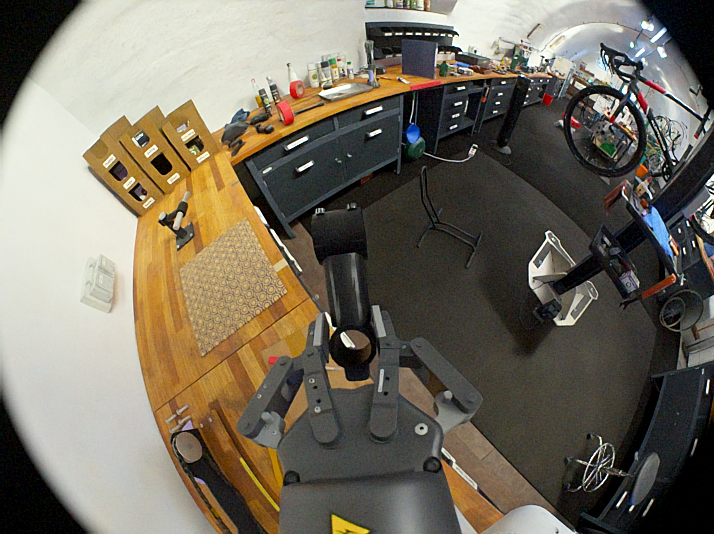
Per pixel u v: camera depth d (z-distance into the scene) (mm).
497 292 1287
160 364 437
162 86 644
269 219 1771
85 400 167
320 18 869
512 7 1028
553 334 1085
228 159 887
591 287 1163
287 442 77
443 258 1445
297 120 987
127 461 170
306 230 1669
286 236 1661
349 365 150
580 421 733
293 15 756
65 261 263
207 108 1024
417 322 1261
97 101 349
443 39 1476
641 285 1040
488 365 1080
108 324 388
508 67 1818
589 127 2624
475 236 1506
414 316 1280
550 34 1658
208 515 217
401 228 1591
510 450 790
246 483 280
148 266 622
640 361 732
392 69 1442
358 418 88
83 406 151
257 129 952
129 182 641
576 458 595
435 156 1998
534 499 541
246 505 232
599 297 1120
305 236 1642
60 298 211
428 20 1213
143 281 590
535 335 1109
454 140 2145
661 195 292
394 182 1840
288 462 68
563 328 1086
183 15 353
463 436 903
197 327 485
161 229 715
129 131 575
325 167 1342
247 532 177
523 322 1165
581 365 928
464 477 335
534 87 2200
